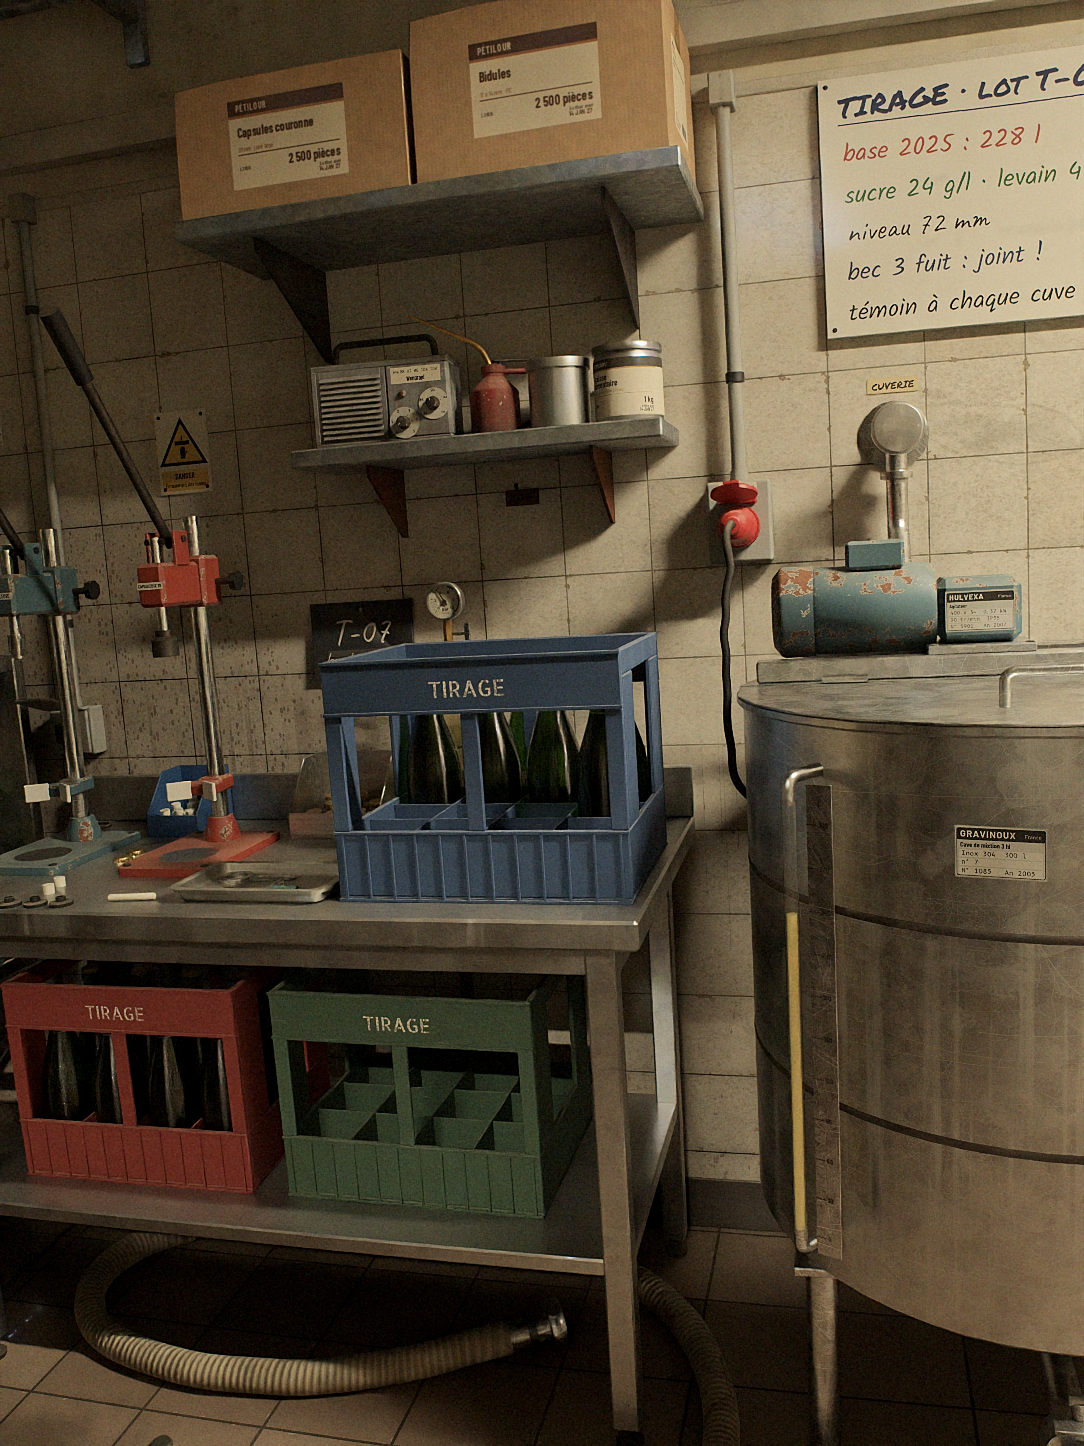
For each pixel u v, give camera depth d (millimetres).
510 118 1679
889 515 1858
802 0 1787
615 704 1501
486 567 2091
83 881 1839
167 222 2137
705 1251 2104
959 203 1800
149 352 2185
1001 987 1210
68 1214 1808
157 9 2083
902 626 1597
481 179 1693
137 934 1644
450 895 1597
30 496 2294
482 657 1531
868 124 1814
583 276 1972
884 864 1269
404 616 2133
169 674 2278
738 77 1867
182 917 1622
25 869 1896
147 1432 1723
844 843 1308
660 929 2001
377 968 1614
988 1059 1228
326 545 2158
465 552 2096
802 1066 1422
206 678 1972
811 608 1617
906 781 1237
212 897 1671
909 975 1267
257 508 2180
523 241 1965
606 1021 1536
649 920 1552
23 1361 1900
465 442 1861
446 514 2094
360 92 1726
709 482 1974
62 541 2275
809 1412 1547
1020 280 1796
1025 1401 1671
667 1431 1667
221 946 1669
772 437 1938
